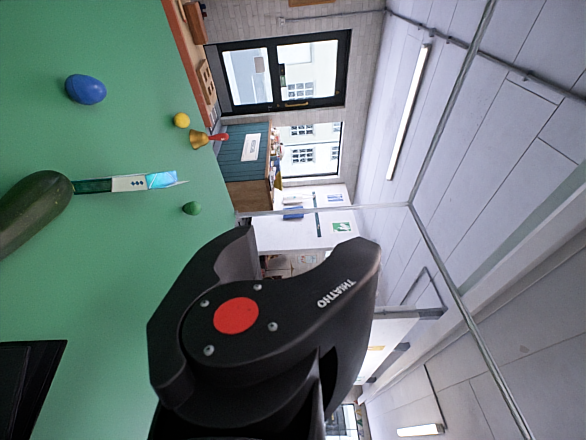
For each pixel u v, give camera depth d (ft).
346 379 0.421
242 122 13.665
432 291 7.811
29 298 0.984
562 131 3.730
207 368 0.262
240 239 0.519
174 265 2.116
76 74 1.171
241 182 9.980
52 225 1.095
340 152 15.369
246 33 10.697
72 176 1.208
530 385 4.553
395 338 8.445
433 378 8.102
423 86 7.566
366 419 18.099
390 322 7.299
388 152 10.751
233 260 0.504
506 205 4.822
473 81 5.479
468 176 5.834
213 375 0.266
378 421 15.212
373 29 10.639
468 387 6.338
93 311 1.278
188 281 0.383
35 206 0.889
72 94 1.172
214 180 3.281
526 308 4.532
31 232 0.880
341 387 0.417
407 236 9.377
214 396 0.269
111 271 1.415
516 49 4.396
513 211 4.673
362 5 10.050
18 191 0.878
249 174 10.162
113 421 1.360
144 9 1.914
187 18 3.152
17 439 0.720
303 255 23.462
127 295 1.531
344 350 0.372
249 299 0.336
